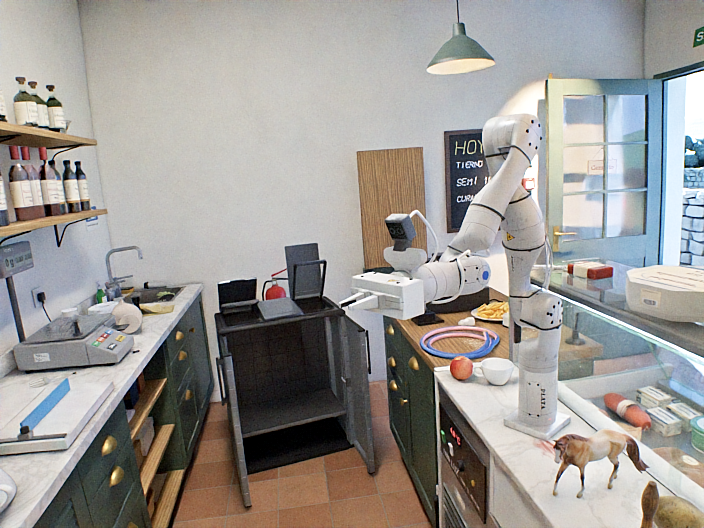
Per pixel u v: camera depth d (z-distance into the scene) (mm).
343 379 2713
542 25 3285
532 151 965
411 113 3287
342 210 3354
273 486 2482
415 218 3332
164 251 3246
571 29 3317
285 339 2904
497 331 1914
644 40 3399
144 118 3063
